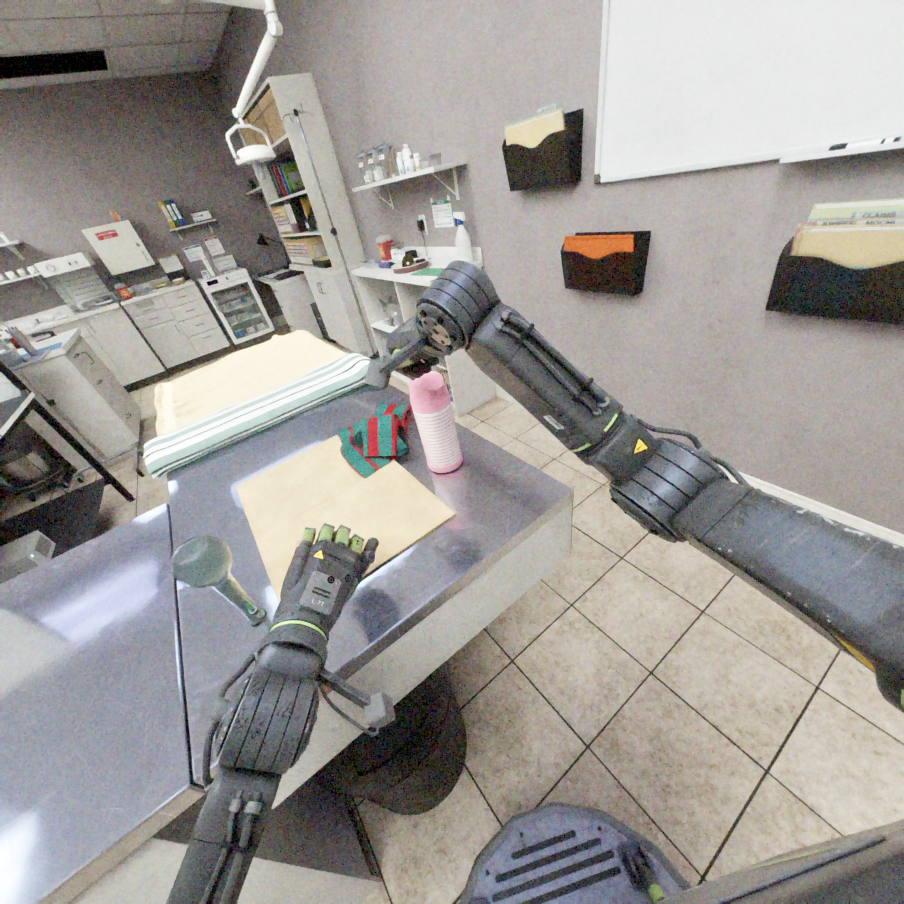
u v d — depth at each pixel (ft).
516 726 3.705
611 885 2.298
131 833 1.206
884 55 2.697
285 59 9.227
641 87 3.897
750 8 3.078
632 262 4.602
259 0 5.661
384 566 1.837
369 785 2.302
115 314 13.480
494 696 3.949
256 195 15.901
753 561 0.843
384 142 7.156
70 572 2.262
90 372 9.587
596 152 4.522
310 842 2.347
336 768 2.244
